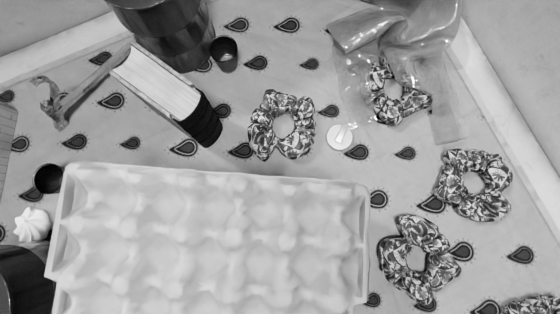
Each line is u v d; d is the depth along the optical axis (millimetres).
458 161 501
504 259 504
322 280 292
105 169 301
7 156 531
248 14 579
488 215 489
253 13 579
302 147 506
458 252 506
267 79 557
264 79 557
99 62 564
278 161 532
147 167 311
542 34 458
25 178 530
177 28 439
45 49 572
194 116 392
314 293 287
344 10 579
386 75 532
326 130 541
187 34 464
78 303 289
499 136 539
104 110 549
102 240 305
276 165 531
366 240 294
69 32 577
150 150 537
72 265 284
